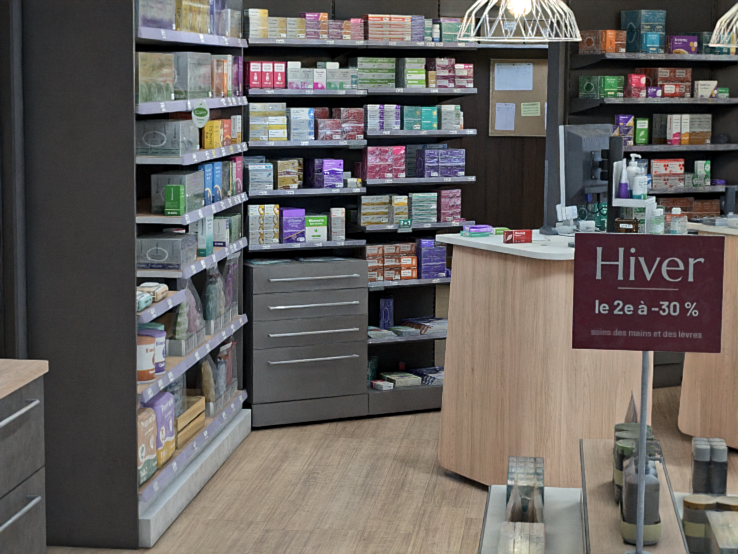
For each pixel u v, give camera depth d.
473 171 12.664
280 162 7.463
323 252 8.018
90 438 5.590
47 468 5.623
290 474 6.700
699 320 3.200
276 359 7.504
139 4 5.446
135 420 5.563
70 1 5.405
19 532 4.149
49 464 5.620
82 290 5.527
